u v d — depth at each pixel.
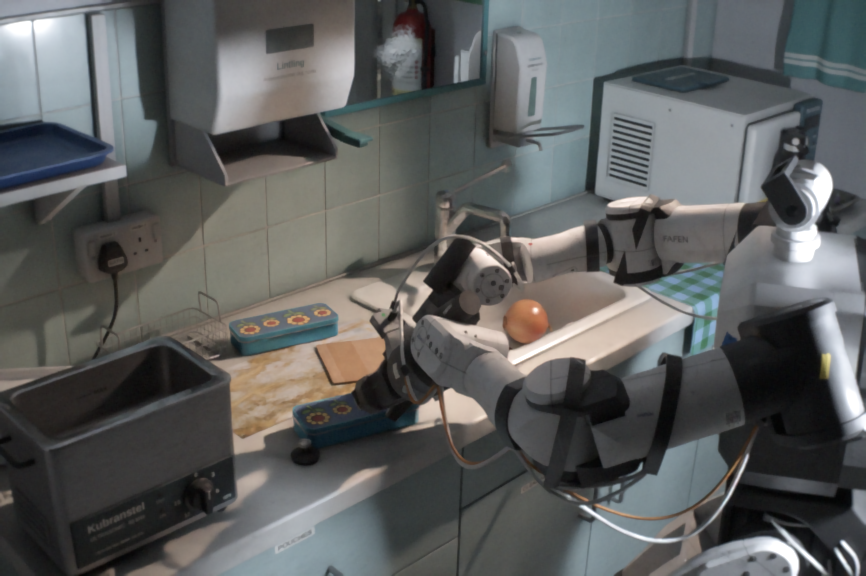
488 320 2.279
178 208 1.860
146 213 1.794
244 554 1.391
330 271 2.177
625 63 2.716
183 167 1.802
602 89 2.676
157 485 1.326
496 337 1.406
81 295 1.767
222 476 1.398
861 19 2.590
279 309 2.046
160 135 1.788
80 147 1.540
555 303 2.301
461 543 1.797
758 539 1.410
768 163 2.403
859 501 1.388
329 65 1.787
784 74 2.789
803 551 1.397
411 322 1.988
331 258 2.168
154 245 1.794
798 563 1.412
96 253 1.715
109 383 1.411
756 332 1.142
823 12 2.667
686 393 1.111
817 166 1.314
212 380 1.359
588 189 2.760
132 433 1.274
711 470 2.477
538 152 2.561
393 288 2.130
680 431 1.115
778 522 1.395
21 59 1.564
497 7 2.303
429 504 1.696
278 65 1.709
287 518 1.433
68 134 1.568
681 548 1.509
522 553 1.954
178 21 1.675
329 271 2.175
